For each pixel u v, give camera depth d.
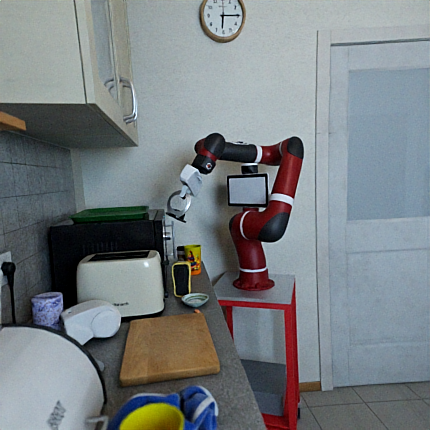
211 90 1.968
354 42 2.018
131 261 1.088
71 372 0.623
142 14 1.888
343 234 2.151
